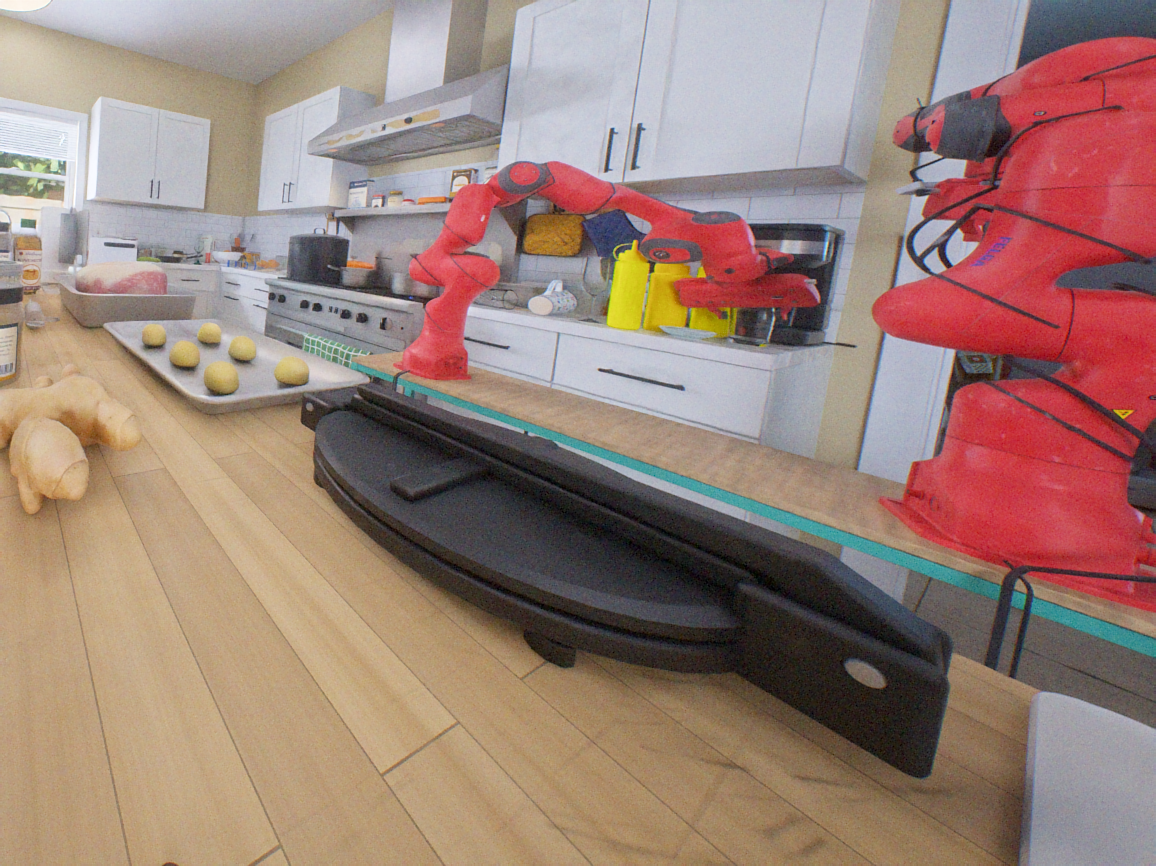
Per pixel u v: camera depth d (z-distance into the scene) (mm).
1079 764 130
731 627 148
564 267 1707
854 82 978
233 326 686
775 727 143
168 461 288
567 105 1480
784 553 150
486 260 1151
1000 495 548
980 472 573
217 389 413
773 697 153
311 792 117
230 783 118
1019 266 560
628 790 122
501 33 1961
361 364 1329
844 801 123
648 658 150
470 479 229
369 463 242
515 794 120
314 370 509
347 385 417
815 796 124
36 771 117
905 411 1052
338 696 143
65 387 282
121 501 241
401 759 126
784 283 939
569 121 1473
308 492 263
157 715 133
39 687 139
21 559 193
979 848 115
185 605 175
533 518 200
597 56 1411
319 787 118
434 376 1173
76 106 3219
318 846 106
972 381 2630
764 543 154
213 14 2749
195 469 281
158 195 3176
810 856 111
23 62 3033
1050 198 547
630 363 1113
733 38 1148
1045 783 124
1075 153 535
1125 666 1160
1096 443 522
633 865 107
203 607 174
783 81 1071
